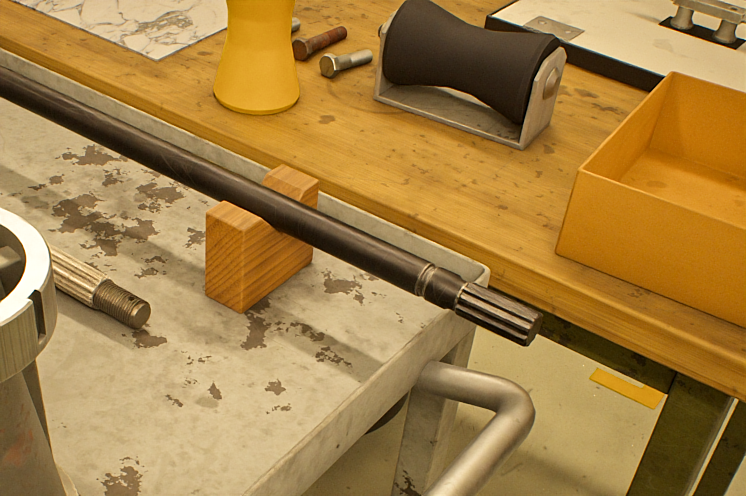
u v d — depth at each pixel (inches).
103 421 23.27
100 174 31.14
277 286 27.31
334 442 22.59
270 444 23.01
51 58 37.06
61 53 37.19
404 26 33.69
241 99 34.24
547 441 71.35
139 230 29.02
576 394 75.17
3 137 32.47
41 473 18.30
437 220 30.26
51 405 23.57
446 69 33.71
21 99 29.44
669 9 41.53
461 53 33.26
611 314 27.91
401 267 23.86
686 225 26.52
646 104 30.91
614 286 28.26
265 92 34.08
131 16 39.70
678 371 27.54
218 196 26.36
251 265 25.70
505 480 68.38
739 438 59.17
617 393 75.50
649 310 27.52
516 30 39.52
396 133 34.07
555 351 78.74
